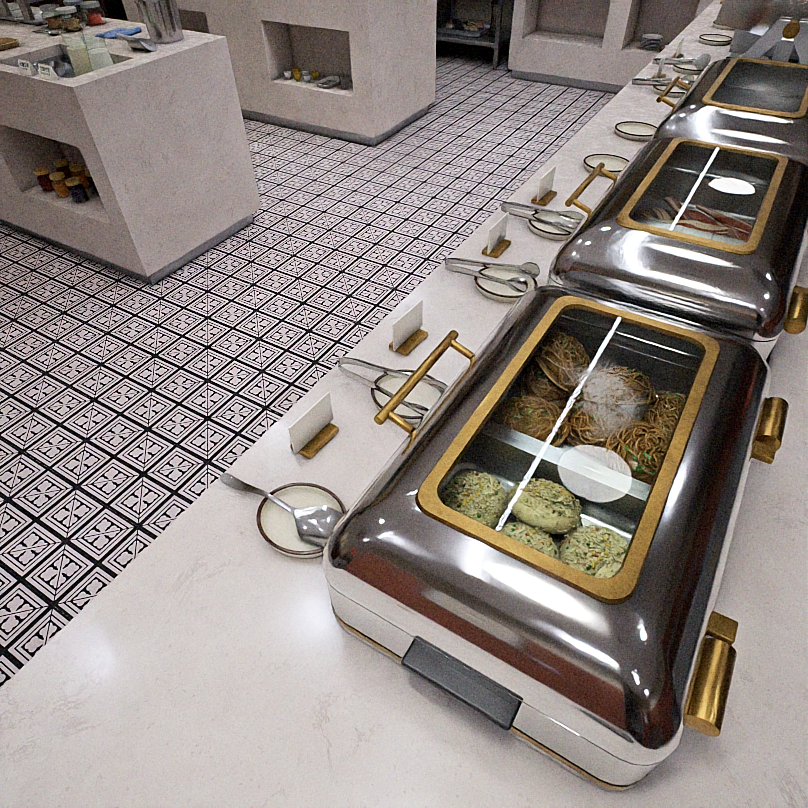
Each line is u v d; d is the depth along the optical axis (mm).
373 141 3891
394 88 3822
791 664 647
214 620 698
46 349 2448
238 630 689
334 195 3405
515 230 1345
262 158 3811
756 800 559
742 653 657
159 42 2520
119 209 2464
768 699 622
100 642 683
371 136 3839
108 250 2735
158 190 2582
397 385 973
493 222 1374
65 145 2876
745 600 701
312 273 2817
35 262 2949
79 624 699
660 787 568
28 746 606
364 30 3411
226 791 574
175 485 1924
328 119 3936
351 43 3505
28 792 577
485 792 568
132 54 2411
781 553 744
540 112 4290
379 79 3651
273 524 784
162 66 2388
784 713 612
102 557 1739
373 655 665
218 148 2780
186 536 782
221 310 2617
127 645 679
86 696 640
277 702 631
